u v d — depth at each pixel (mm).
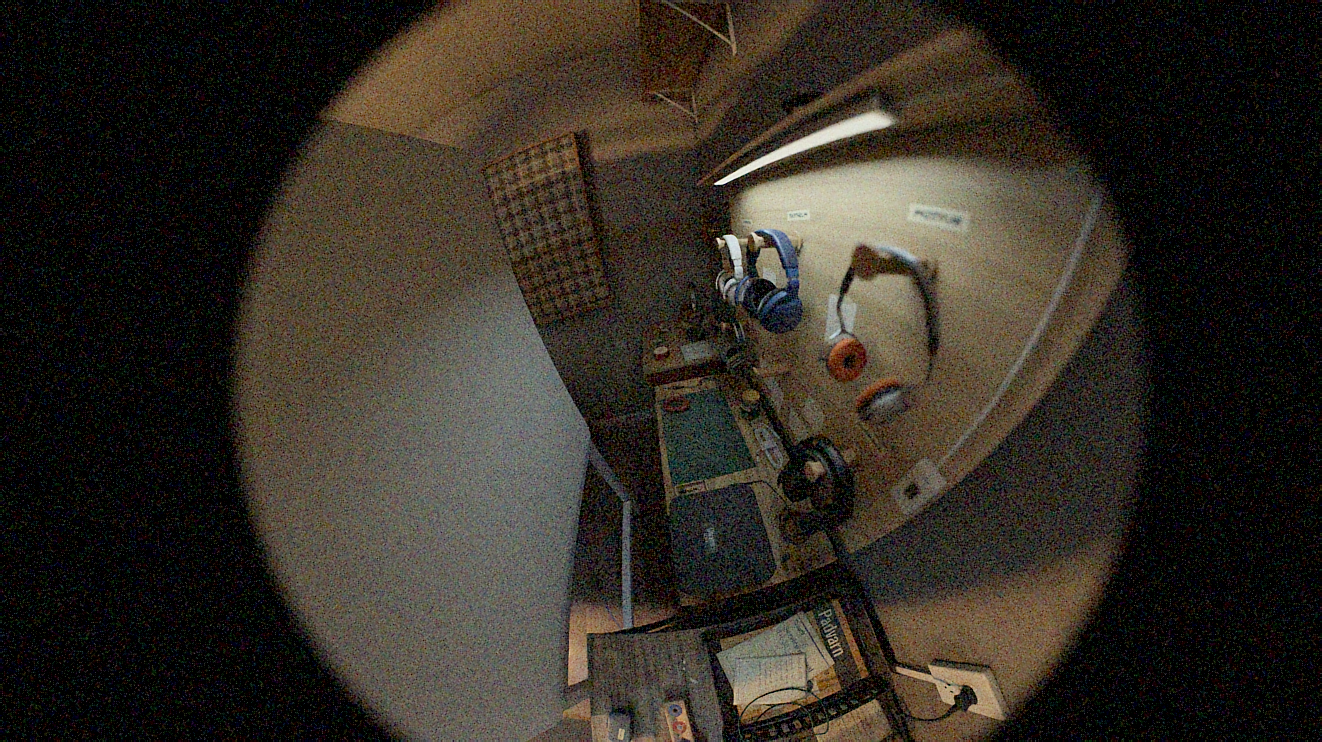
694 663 296
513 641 205
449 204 227
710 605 860
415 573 125
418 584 122
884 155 135
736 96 350
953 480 154
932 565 180
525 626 248
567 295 1158
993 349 105
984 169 57
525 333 515
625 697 232
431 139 407
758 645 303
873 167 157
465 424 294
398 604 85
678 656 310
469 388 315
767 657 278
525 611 268
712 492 524
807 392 488
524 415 474
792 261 331
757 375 535
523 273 1016
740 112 376
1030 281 60
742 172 337
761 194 428
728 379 1021
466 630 146
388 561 100
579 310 1229
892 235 180
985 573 101
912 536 229
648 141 771
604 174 844
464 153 219
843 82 126
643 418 1909
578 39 302
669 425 853
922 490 181
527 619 261
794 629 315
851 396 339
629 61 463
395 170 106
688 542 436
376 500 114
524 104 490
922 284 122
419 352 212
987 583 94
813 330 414
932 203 117
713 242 1043
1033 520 67
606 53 412
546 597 339
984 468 131
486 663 138
